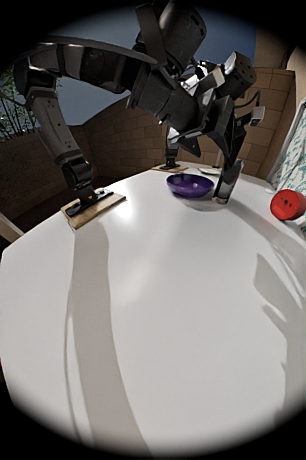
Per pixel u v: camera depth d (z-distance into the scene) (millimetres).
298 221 245
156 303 132
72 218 266
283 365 51
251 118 131
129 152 2008
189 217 271
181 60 53
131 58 55
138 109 1255
